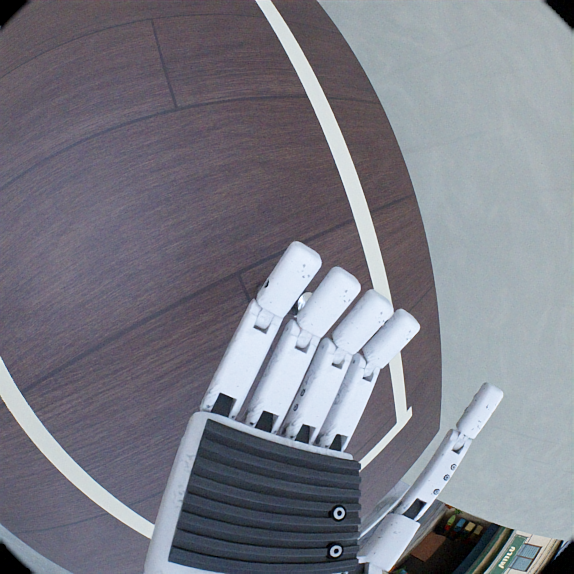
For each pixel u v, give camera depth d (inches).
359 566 2.13
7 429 3.56
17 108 3.16
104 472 5.81
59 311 5.45
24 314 4.68
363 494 14.39
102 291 6.26
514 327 20.54
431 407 18.28
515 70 8.48
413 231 14.27
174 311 7.53
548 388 16.67
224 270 8.36
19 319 4.55
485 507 28.22
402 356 14.34
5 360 4.07
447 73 14.59
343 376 4.44
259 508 2.37
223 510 2.11
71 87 4.41
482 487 29.05
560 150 9.23
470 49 10.71
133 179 6.50
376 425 13.67
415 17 12.09
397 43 16.11
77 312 5.81
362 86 11.79
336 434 4.40
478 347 25.98
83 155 5.42
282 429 4.21
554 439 14.80
